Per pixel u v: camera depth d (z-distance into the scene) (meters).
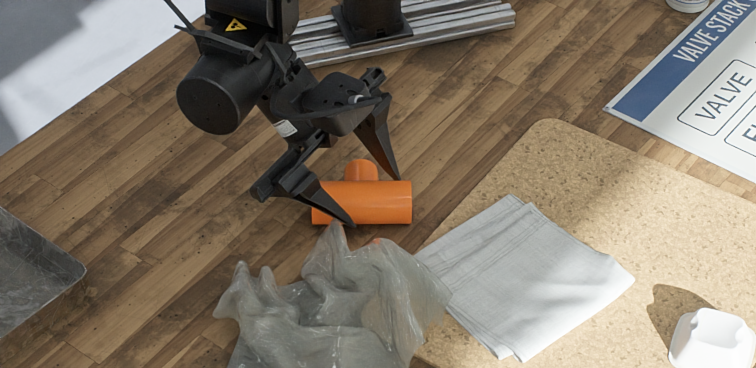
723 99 1.595
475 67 1.631
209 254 1.431
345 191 1.435
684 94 1.600
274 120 1.387
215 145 1.538
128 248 1.435
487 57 1.643
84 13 3.096
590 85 1.612
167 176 1.505
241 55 1.314
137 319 1.372
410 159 1.527
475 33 1.667
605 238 1.446
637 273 1.414
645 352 1.346
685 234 1.451
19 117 2.868
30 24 3.069
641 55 1.649
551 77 1.621
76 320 1.370
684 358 1.332
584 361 1.338
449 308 1.377
